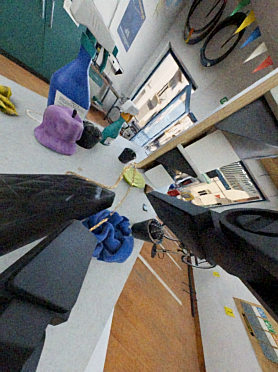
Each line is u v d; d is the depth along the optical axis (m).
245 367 0.934
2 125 0.176
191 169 0.473
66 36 1.362
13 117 0.198
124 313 0.795
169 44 2.114
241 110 0.319
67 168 0.229
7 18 1.092
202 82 2.121
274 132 0.309
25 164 0.170
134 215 0.324
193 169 0.452
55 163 0.213
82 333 0.119
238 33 1.680
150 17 1.747
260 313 1.153
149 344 0.808
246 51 1.723
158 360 0.796
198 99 2.269
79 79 0.232
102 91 2.586
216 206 3.346
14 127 0.189
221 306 1.356
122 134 3.256
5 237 0.056
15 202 0.074
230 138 0.545
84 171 0.263
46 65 1.532
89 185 0.153
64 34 1.340
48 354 0.097
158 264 1.399
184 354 0.982
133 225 0.283
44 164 0.194
